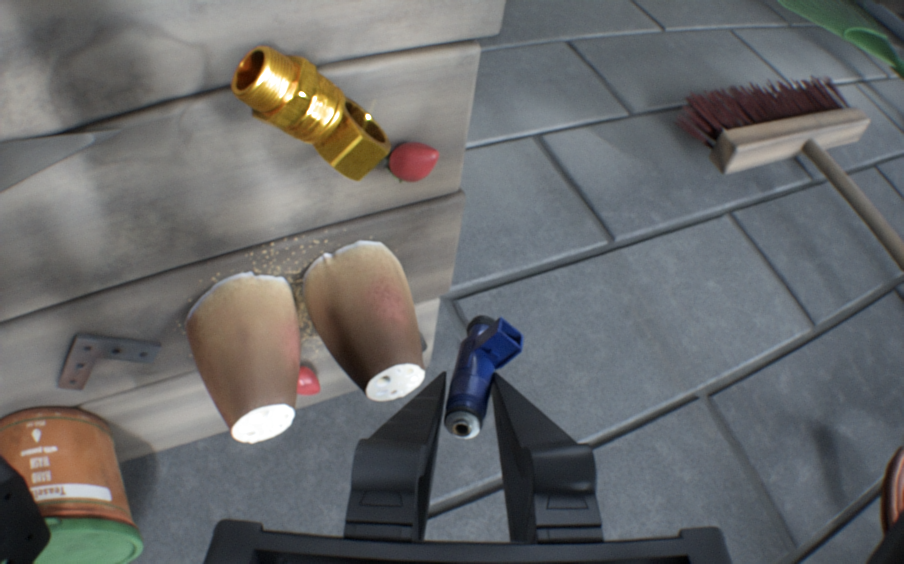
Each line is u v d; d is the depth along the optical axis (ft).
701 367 2.014
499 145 2.564
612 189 2.474
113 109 0.806
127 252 1.035
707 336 2.091
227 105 0.895
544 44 3.080
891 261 2.431
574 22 3.266
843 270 2.356
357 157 0.942
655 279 2.219
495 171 2.468
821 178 2.741
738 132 2.287
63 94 0.745
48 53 0.686
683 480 1.766
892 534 0.247
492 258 2.205
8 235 0.874
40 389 1.211
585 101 2.818
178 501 1.596
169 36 0.760
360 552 0.514
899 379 2.047
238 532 0.525
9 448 1.168
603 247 2.309
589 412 1.885
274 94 0.808
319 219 1.188
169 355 1.323
